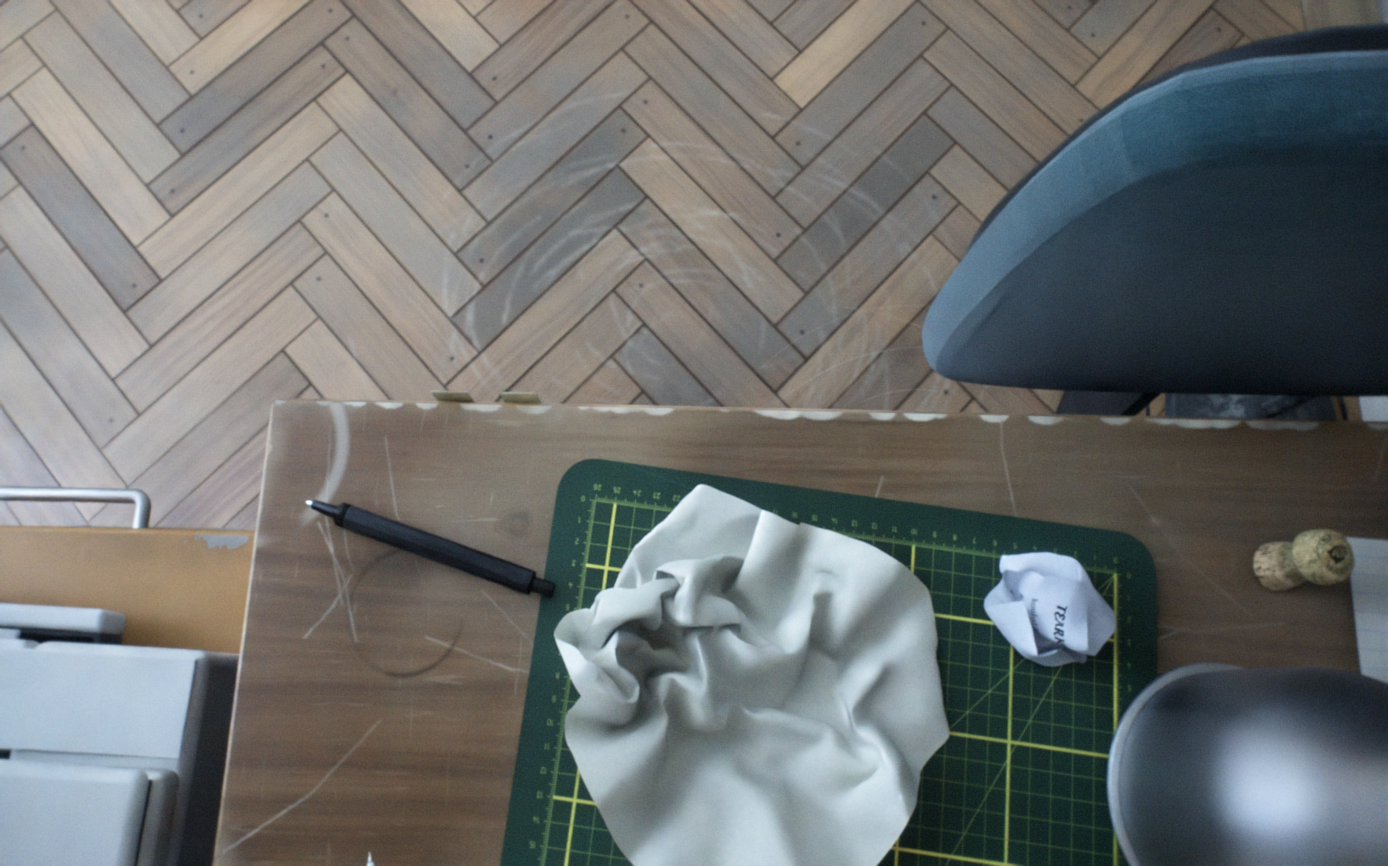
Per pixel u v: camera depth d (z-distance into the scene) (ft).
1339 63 0.934
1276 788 1.093
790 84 4.488
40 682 1.551
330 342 4.153
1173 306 1.331
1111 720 1.428
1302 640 1.469
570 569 1.480
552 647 1.451
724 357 4.145
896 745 1.402
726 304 4.207
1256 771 1.120
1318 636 1.471
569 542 1.491
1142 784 1.321
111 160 4.369
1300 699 1.142
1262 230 1.068
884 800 1.334
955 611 1.467
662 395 4.100
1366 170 0.960
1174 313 1.364
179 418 4.063
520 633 1.465
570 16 4.576
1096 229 1.137
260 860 1.383
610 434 1.545
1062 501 1.522
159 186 4.337
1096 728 1.425
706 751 1.408
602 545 1.490
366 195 4.331
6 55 4.505
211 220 4.296
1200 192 1.018
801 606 1.423
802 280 4.238
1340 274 1.182
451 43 4.534
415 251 4.263
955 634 1.459
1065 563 1.431
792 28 4.566
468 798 1.405
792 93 4.476
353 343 4.152
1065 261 1.240
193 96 4.455
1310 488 1.529
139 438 4.041
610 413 1.554
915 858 1.379
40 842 1.369
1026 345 1.594
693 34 4.554
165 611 1.923
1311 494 1.527
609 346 4.155
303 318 4.180
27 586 1.934
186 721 1.540
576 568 1.481
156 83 4.471
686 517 1.465
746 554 1.482
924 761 1.409
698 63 4.514
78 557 1.949
